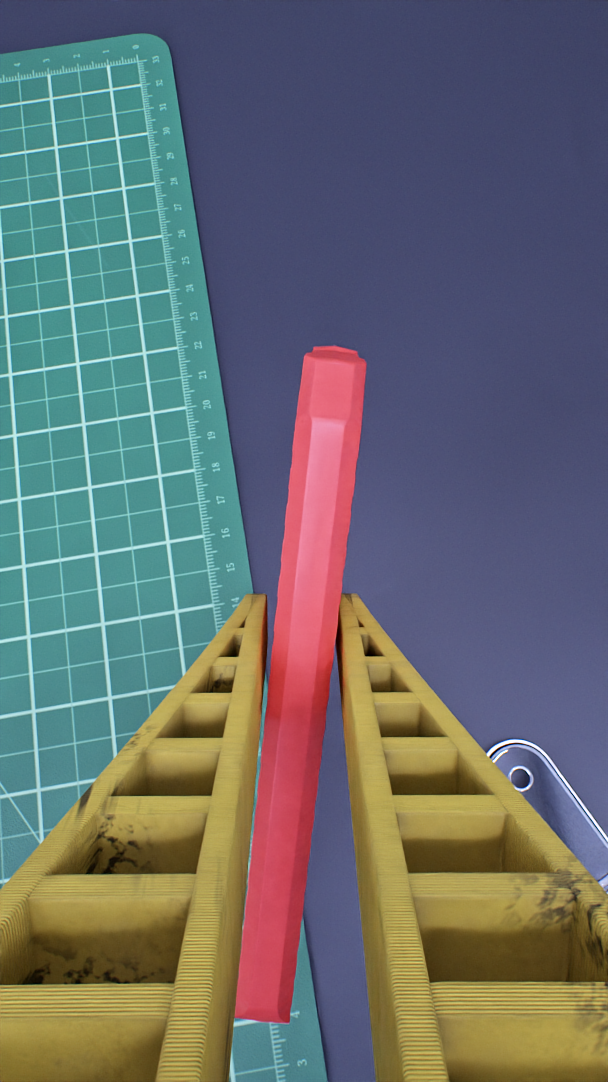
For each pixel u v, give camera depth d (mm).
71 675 290
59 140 358
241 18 379
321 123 360
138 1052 63
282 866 144
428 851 90
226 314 334
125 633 294
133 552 302
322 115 361
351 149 356
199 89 367
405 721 116
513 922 77
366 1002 259
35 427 318
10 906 74
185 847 90
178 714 113
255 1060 253
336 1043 256
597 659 289
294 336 330
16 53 373
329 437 127
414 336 328
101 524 306
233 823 87
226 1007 75
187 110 364
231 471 311
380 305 333
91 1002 64
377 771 97
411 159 353
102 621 295
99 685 288
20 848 273
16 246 343
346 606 156
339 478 129
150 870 91
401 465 312
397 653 133
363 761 99
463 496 308
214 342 327
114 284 336
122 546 303
